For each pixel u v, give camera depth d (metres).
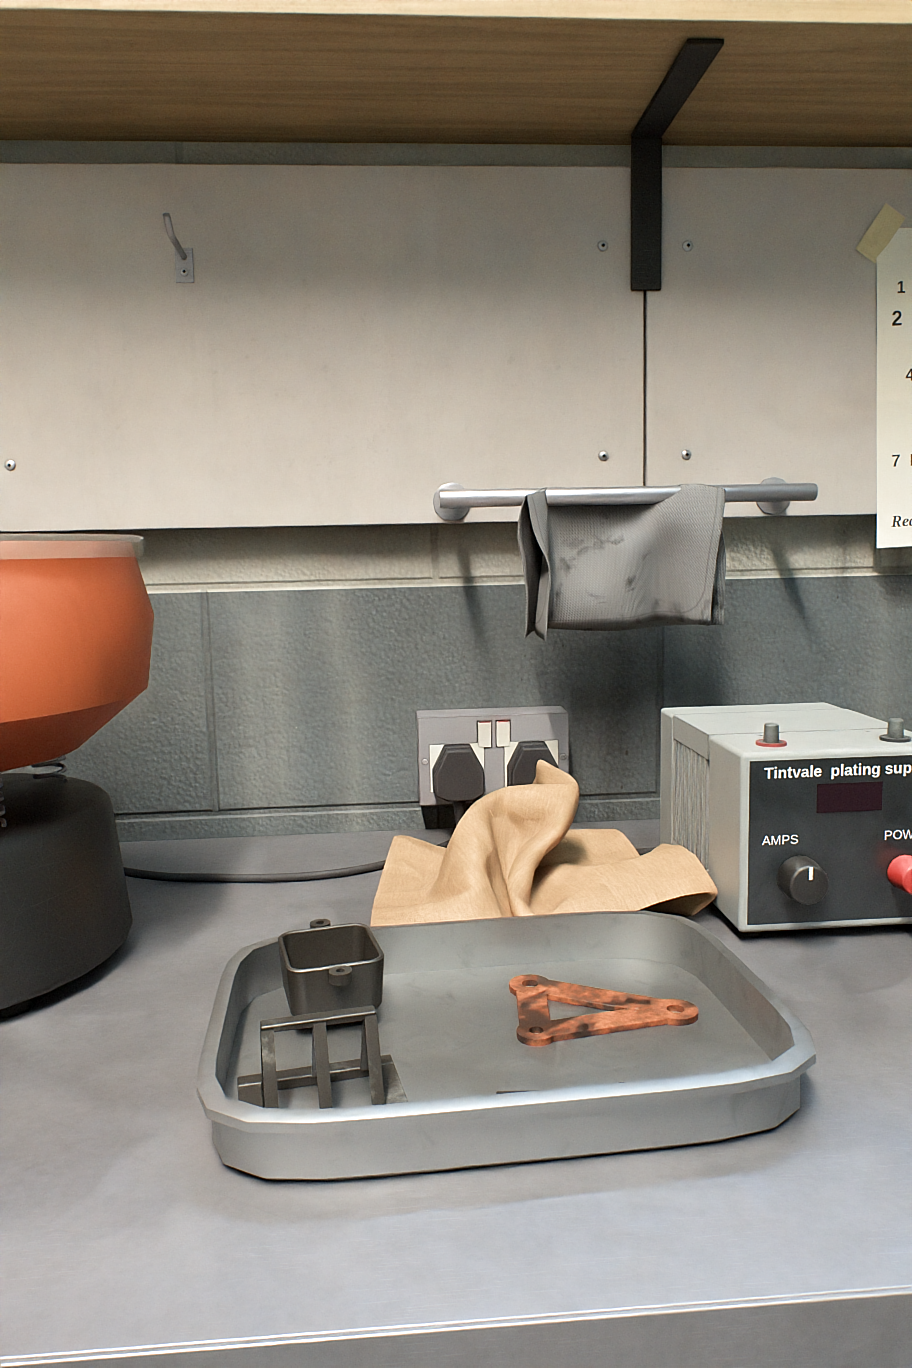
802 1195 0.420
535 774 0.931
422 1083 0.507
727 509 0.952
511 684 0.993
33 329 0.884
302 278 0.896
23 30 0.704
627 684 1.002
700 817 0.759
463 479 0.929
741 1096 0.455
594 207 0.908
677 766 0.820
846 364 0.944
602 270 0.916
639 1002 0.583
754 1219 0.405
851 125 0.896
